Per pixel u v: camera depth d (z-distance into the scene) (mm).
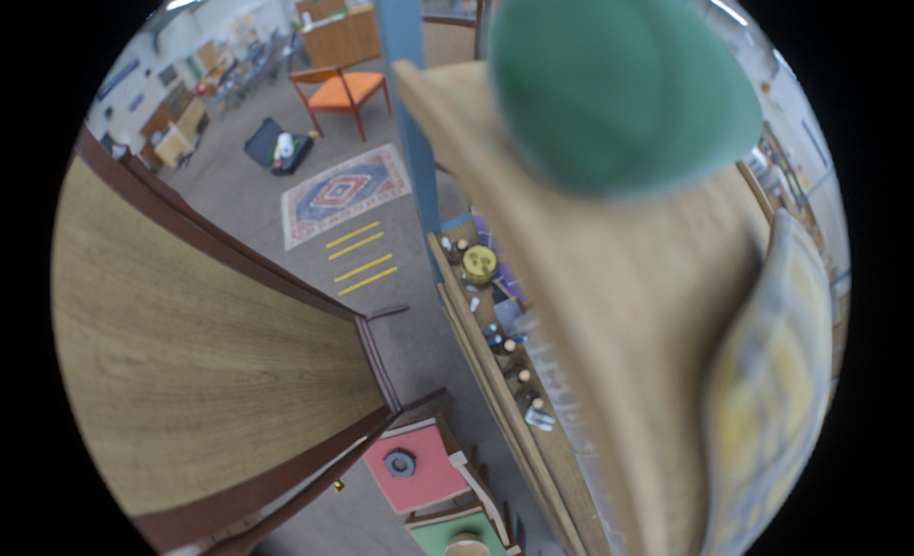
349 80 1585
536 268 120
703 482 76
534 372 490
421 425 876
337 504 1060
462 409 1287
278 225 1686
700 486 75
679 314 125
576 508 373
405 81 175
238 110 2556
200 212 1824
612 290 132
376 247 1598
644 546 56
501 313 521
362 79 1574
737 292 127
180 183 2095
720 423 51
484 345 489
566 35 52
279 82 2699
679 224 148
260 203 1774
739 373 51
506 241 143
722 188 169
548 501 682
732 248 142
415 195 449
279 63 3182
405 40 167
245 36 3589
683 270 135
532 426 453
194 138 2273
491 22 78
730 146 54
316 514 1012
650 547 52
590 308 107
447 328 1432
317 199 1734
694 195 160
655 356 118
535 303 138
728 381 55
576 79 63
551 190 154
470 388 1324
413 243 1601
